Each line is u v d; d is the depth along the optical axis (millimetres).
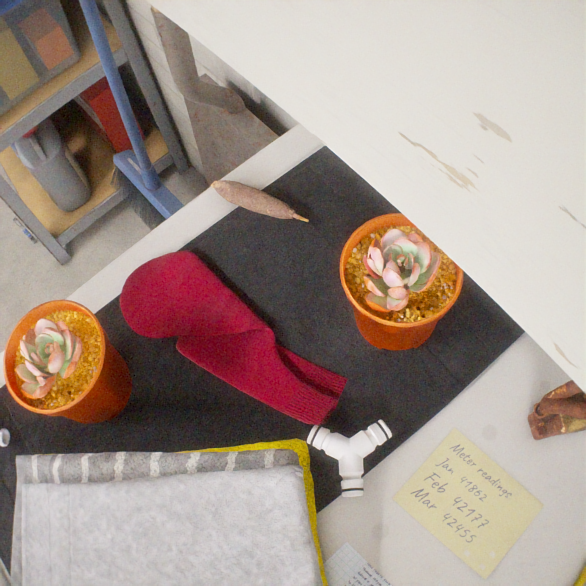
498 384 463
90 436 479
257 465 423
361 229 436
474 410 457
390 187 231
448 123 169
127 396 486
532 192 155
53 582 398
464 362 471
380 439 438
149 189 1261
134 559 396
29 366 401
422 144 189
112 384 450
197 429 473
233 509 406
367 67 185
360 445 435
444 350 477
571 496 415
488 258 201
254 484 409
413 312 417
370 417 461
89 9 838
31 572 413
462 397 463
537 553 400
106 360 425
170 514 409
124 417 484
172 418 479
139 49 1231
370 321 418
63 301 439
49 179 1375
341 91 211
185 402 484
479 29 129
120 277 546
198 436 470
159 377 496
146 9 1040
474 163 171
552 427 407
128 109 1056
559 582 387
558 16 105
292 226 543
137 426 479
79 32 1253
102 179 1552
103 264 1554
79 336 441
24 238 1627
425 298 420
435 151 186
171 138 1515
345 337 492
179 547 398
